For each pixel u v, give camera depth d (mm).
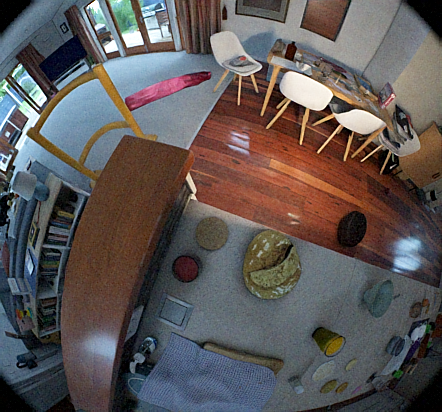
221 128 1658
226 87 1857
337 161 1554
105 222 282
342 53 1217
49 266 804
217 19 1441
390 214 1373
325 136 1644
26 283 562
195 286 452
